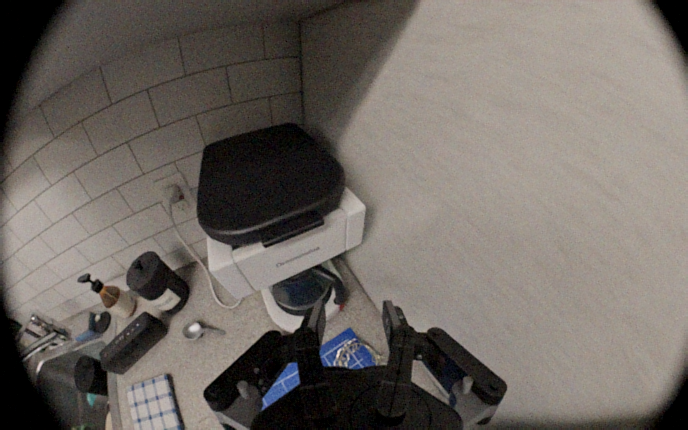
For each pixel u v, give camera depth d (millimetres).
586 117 59
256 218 164
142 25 78
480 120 119
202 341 316
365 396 64
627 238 52
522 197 112
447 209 177
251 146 266
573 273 87
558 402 92
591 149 63
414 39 131
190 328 324
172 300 325
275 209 173
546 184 94
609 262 64
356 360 337
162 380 220
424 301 259
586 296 79
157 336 278
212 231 152
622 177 50
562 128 74
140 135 222
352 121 260
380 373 77
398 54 152
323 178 213
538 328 116
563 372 93
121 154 211
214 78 255
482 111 115
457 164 151
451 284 203
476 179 140
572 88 59
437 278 221
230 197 181
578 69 52
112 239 262
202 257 465
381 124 213
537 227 107
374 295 416
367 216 320
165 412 178
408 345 94
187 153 304
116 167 214
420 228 220
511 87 90
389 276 325
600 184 63
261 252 176
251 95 316
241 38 236
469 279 178
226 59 247
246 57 264
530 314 123
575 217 81
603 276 68
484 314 170
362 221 239
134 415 141
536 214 105
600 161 60
